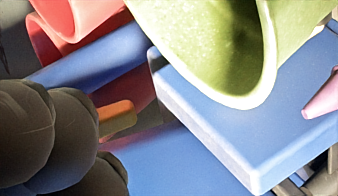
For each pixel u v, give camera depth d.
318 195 0.415
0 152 0.084
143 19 0.306
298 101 0.356
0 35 0.676
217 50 0.293
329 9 0.252
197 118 0.360
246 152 0.342
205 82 0.285
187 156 0.370
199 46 0.298
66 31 0.505
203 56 0.294
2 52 0.693
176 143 0.376
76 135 0.102
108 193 0.115
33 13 0.561
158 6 0.307
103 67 0.501
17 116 0.085
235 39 0.293
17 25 0.677
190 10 0.306
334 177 0.417
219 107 0.361
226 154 0.349
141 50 0.510
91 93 0.533
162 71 0.381
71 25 0.508
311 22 0.239
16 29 0.680
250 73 0.272
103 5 0.465
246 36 0.292
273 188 0.357
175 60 0.298
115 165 0.121
